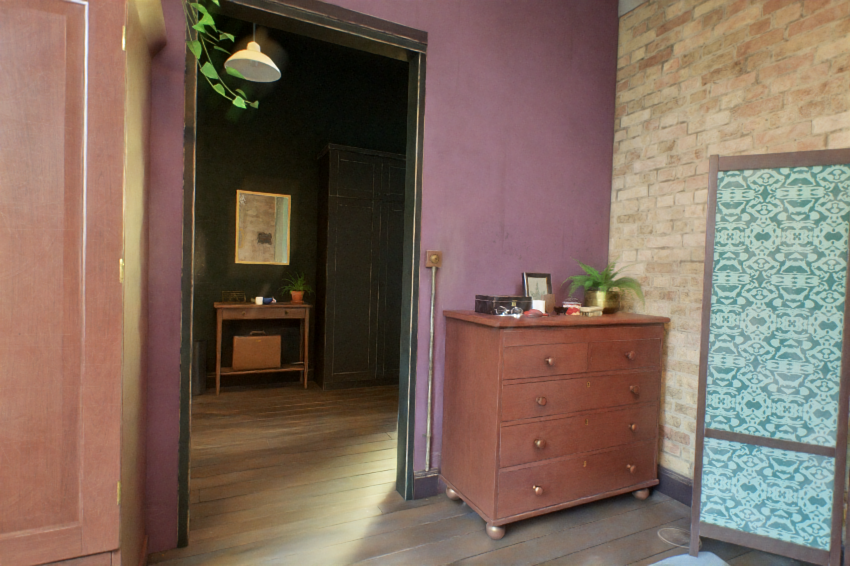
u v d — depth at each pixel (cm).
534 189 261.3
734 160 185.3
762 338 182.6
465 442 217.9
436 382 238.6
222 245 435.2
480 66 242.2
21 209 115.7
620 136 282.4
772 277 180.9
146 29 156.3
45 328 118.8
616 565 186.5
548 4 260.2
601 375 221.7
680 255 245.2
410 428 232.4
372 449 298.7
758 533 184.0
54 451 120.7
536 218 262.8
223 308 409.6
